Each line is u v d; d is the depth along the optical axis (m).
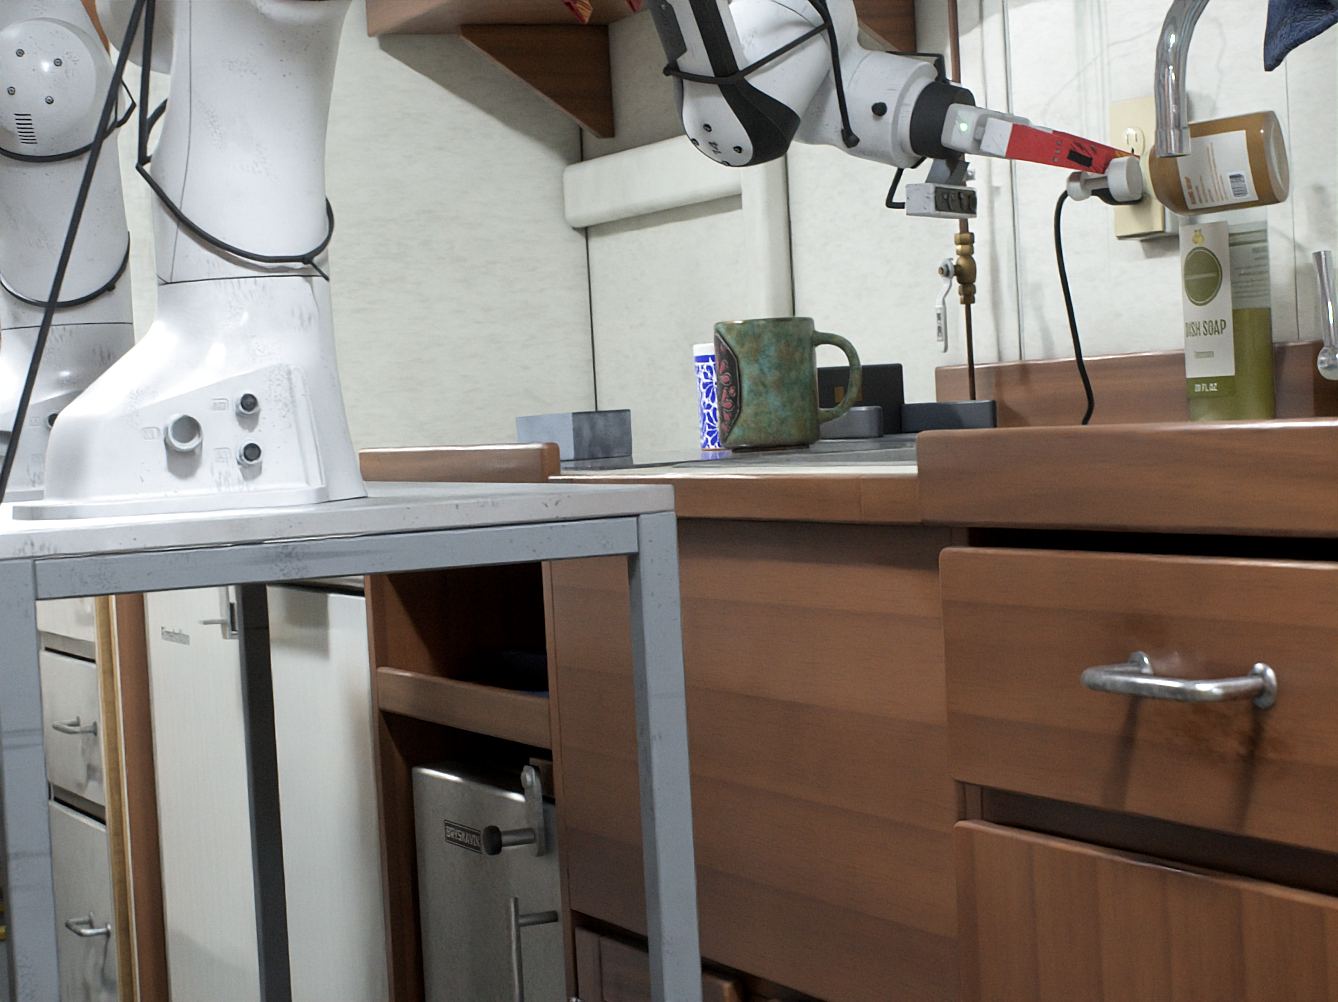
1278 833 1.307
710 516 1.854
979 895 1.560
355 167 3.493
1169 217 2.409
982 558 1.533
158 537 1.558
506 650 2.520
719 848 1.907
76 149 2.254
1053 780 1.482
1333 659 1.260
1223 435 1.328
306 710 2.784
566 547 1.651
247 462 1.709
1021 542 1.595
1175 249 2.444
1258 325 2.226
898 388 2.750
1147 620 1.392
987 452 1.524
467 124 3.553
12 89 2.209
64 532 1.539
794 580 1.779
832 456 2.181
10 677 1.529
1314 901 1.287
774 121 2.195
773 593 1.807
